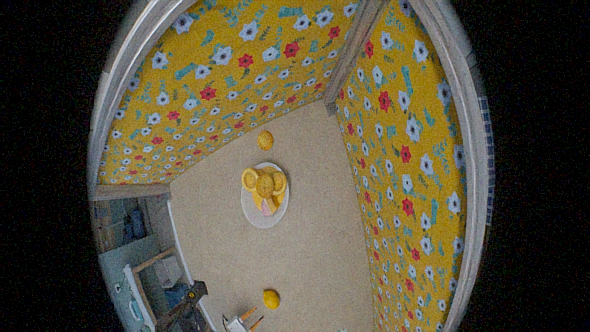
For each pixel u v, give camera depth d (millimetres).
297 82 424
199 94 263
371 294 590
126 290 443
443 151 136
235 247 599
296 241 600
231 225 602
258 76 324
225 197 605
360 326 582
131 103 123
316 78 440
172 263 1243
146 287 818
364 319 584
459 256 90
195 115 317
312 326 585
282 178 524
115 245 612
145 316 491
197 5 101
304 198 606
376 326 535
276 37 234
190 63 179
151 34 64
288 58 307
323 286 593
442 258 142
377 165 391
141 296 527
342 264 597
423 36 103
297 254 599
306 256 598
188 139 391
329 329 583
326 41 286
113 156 141
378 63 251
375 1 142
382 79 259
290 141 613
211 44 176
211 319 582
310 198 606
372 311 585
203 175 608
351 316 586
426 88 143
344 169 610
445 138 126
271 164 552
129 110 127
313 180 608
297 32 239
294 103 558
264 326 584
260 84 358
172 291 1076
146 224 1334
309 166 610
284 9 178
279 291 592
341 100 514
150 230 1348
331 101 582
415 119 195
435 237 171
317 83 474
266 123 615
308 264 597
